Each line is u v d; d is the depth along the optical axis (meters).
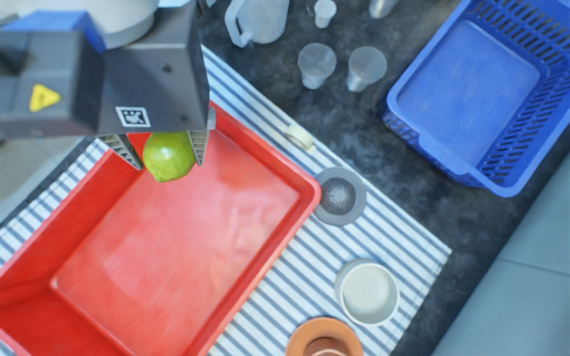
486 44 0.631
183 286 0.541
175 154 0.297
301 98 0.606
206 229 0.557
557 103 0.522
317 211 0.564
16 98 0.116
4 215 1.364
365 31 0.633
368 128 0.600
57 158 1.410
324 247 0.561
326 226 0.567
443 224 0.575
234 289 0.527
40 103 0.115
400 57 0.626
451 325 0.552
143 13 0.170
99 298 0.534
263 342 0.533
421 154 0.586
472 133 0.600
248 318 0.538
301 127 0.596
